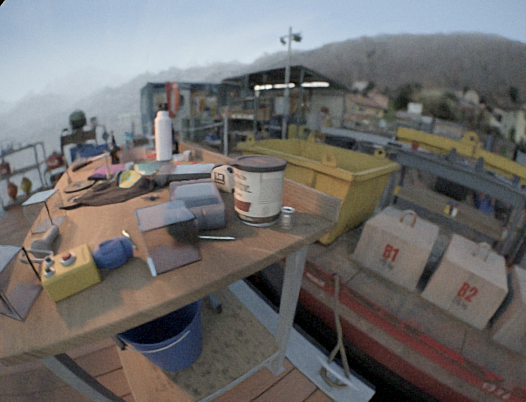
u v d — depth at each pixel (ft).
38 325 0.472
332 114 26.387
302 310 5.480
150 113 24.289
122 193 1.675
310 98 28.039
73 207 1.425
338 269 4.851
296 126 21.268
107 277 0.823
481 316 2.577
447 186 10.379
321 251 5.488
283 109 19.024
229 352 2.163
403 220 4.508
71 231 1.108
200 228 1.213
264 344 2.301
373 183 5.246
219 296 2.956
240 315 2.681
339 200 1.411
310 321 5.297
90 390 0.708
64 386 1.561
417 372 2.711
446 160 6.285
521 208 3.866
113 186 1.810
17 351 0.313
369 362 3.994
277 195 1.321
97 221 1.263
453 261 3.075
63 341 0.477
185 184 1.664
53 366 0.529
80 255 0.747
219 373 1.905
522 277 2.374
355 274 4.685
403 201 9.255
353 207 5.106
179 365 1.780
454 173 5.597
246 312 2.735
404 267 3.838
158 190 1.842
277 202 1.348
